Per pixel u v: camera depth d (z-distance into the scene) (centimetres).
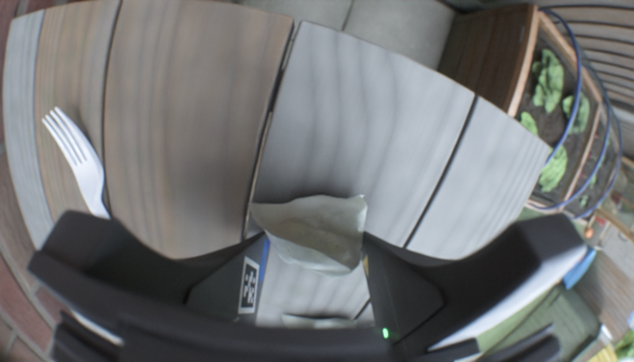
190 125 11.3
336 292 17.2
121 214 13.0
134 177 12.1
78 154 10.3
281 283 16.3
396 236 15.4
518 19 46.4
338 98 11.6
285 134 12.1
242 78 10.7
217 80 10.6
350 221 12.4
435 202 14.6
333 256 10.9
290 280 16.2
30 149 9.6
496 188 14.8
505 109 52.6
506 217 16.2
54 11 6.1
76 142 9.9
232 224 13.9
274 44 10.3
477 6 70.1
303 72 10.9
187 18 9.1
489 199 15.2
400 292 7.4
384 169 13.3
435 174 13.8
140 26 8.7
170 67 10.0
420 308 5.8
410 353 6.2
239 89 10.9
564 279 203.5
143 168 11.9
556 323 175.3
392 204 14.3
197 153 12.0
